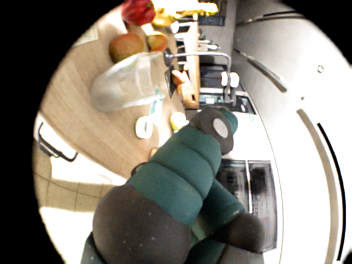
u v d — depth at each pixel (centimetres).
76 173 38.5
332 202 41.9
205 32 272.5
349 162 26.2
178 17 9.5
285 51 74.6
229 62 29.6
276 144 169.1
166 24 11.1
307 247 51.3
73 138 5.4
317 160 74.2
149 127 24.1
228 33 266.5
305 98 79.9
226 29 244.2
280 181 152.0
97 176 58.2
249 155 179.4
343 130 31.6
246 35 169.6
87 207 44.6
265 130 208.7
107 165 12.6
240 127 209.3
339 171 34.6
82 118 6.4
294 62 70.5
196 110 232.1
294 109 108.6
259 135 201.4
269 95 171.2
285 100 125.2
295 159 117.3
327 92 39.7
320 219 51.7
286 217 116.7
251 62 210.4
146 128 24.1
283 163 147.4
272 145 183.1
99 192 64.2
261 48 135.5
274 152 176.3
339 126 36.3
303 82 72.6
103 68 6.6
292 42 47.6
